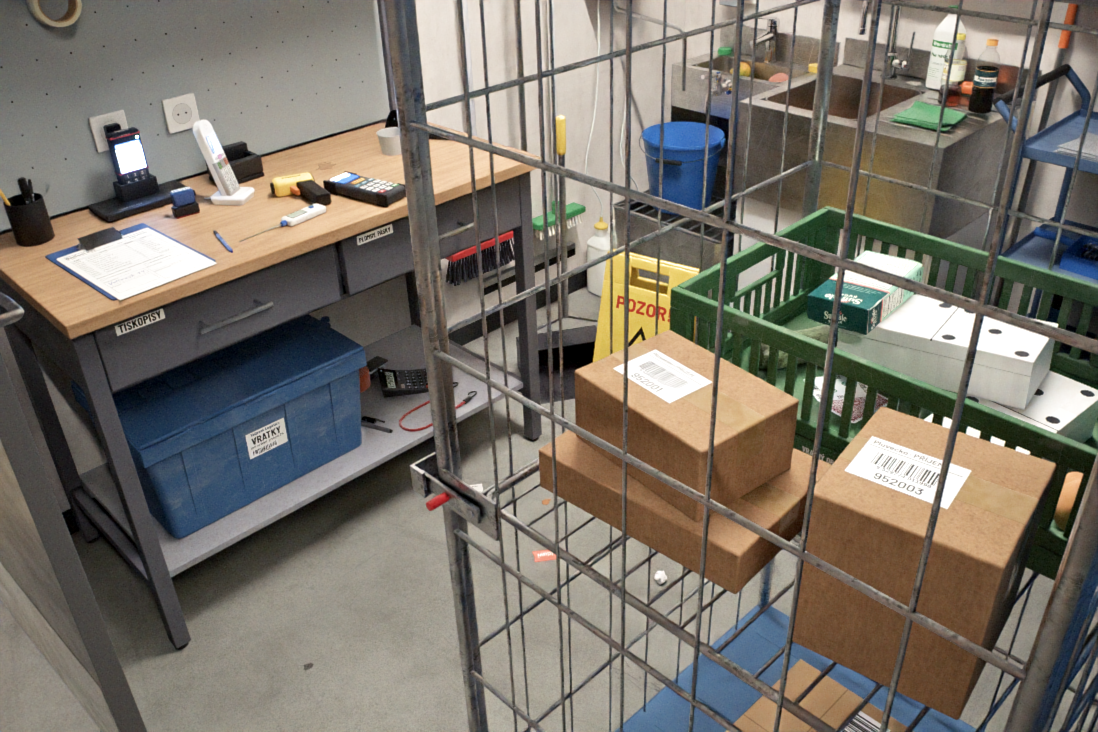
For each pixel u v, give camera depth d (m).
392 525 2.633
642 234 3.419
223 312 2.025
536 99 3.286
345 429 2.527
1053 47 2.774
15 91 2.086
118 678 1.806
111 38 2.188
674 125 3.444
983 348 1.220
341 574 2.475
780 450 1.130
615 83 3.535
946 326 1.280
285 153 2.566
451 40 2.947
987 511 0.873
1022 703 0.666
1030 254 2.709
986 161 2.754
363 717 2.090
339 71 2.638
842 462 0.942
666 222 3.331
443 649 2.250
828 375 0.687
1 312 2.219
